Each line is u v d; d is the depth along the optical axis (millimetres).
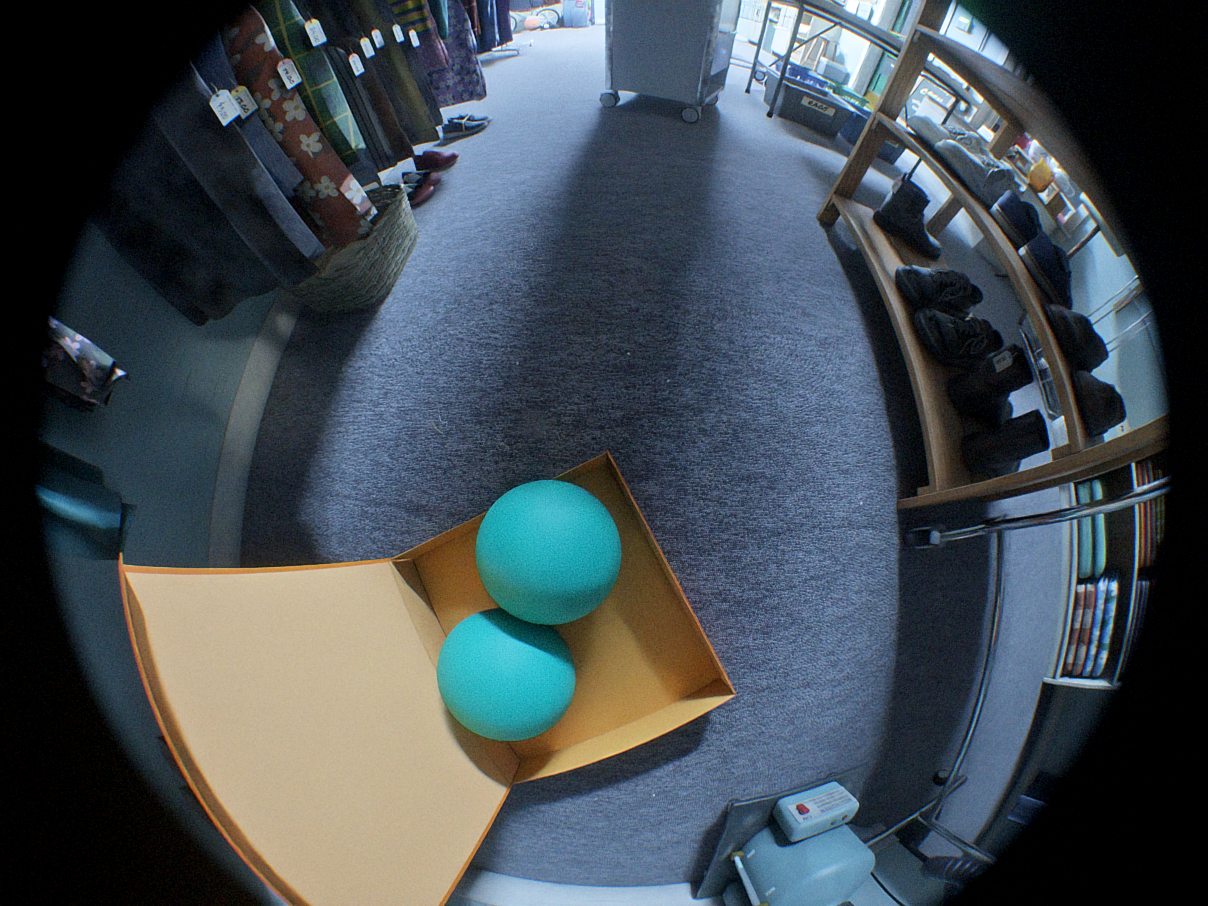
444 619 443
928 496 398
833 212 636
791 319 581
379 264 540
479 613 360
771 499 491
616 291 594
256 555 459
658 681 418
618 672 423
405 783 188
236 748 65
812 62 1439
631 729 381
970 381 359
